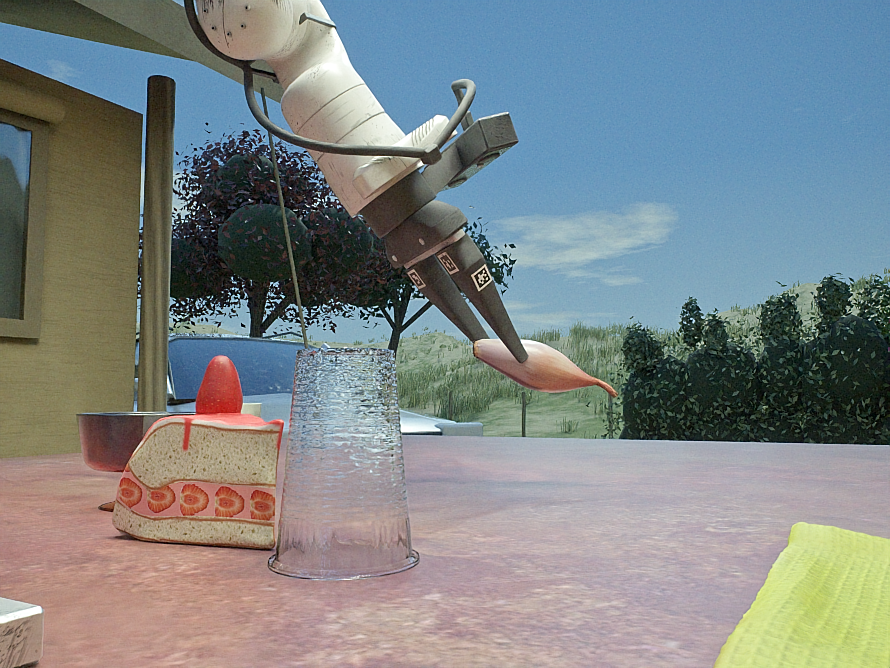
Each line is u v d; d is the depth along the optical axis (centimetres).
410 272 64.5
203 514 38.2
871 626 19.4
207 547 37.7
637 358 646.1
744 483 63.7
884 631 19.2
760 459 87.8
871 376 552.0
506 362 61.5
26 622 20.7
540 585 29.6
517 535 40.3
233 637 23.4
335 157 56.8
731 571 31.7
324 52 58.9
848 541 26.4
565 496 56.1
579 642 22.6
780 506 50.3
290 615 25.7
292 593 28.6
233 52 55.1
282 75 61.3
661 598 27.5
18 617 20.6
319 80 55.6
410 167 55.1
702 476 69.5
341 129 56.1
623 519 45.4
